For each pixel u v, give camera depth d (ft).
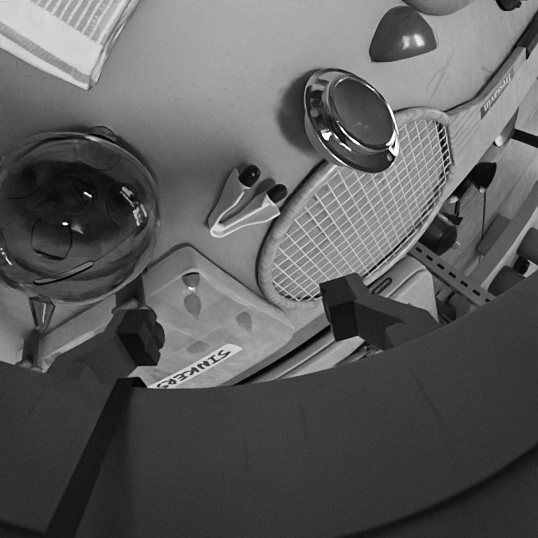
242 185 0.674
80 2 0.452
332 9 0.766
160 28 0.587
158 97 0.617
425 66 0.992
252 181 0.677
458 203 3.146
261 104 0.735
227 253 0.792
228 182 0.722
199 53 0.638
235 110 0.707
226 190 0.712
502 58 1.290
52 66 0.442
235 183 0.684
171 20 0.594
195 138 0.676
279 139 0.781
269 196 0.724
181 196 0.690
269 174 0.793
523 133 3.755
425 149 1.108
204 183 0.711
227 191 0.706
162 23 0.587
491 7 1.147
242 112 0.716
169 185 0.670
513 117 3.503
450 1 0.889
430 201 1.241
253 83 0.713
